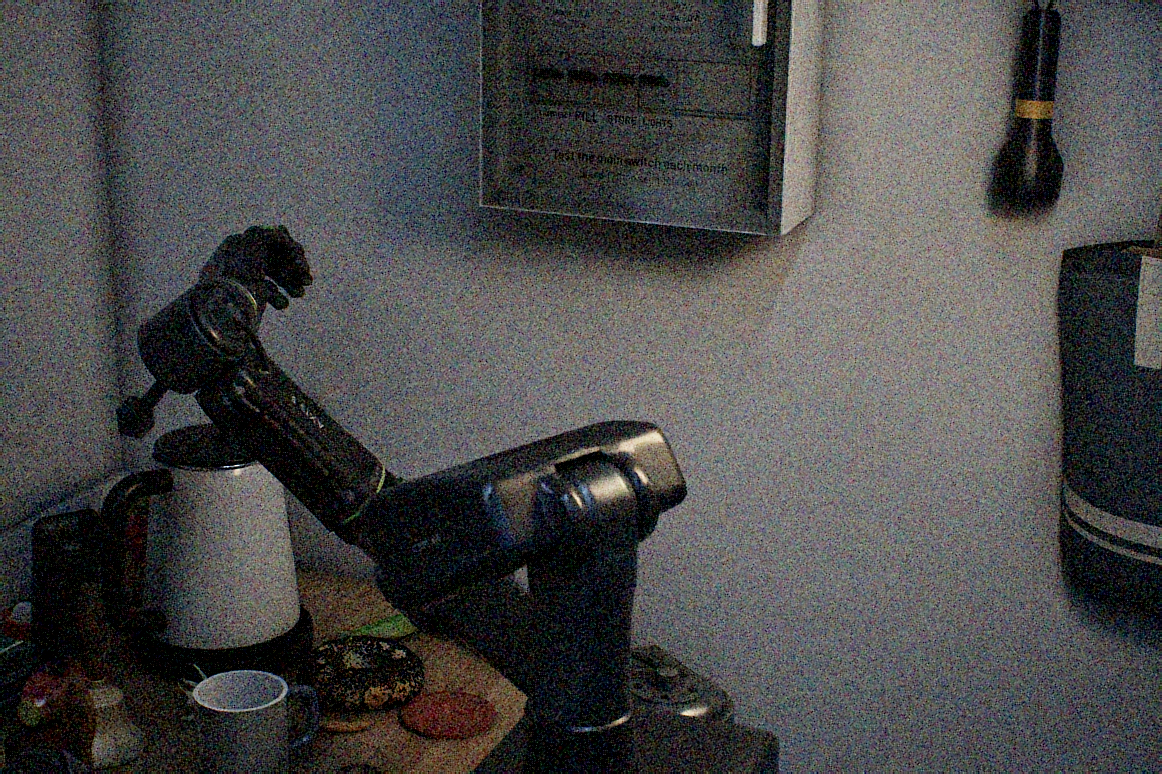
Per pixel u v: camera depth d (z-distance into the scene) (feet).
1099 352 5.611
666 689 4.451
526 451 3.634
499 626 4.918
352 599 6.801
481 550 3.435
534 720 3.672
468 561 3.455
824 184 5.985
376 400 6.806
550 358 6.504
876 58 5.820
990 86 5.715
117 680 6.159
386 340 6.725
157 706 5.990
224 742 5.337
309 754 5.711
